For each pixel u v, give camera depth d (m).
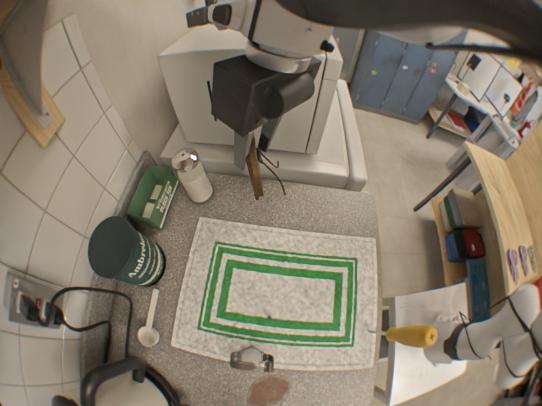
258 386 0.274
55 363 0.133
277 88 0.177
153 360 0.280
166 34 0.413
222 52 0.299
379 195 1.559
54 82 0.157
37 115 0.137
